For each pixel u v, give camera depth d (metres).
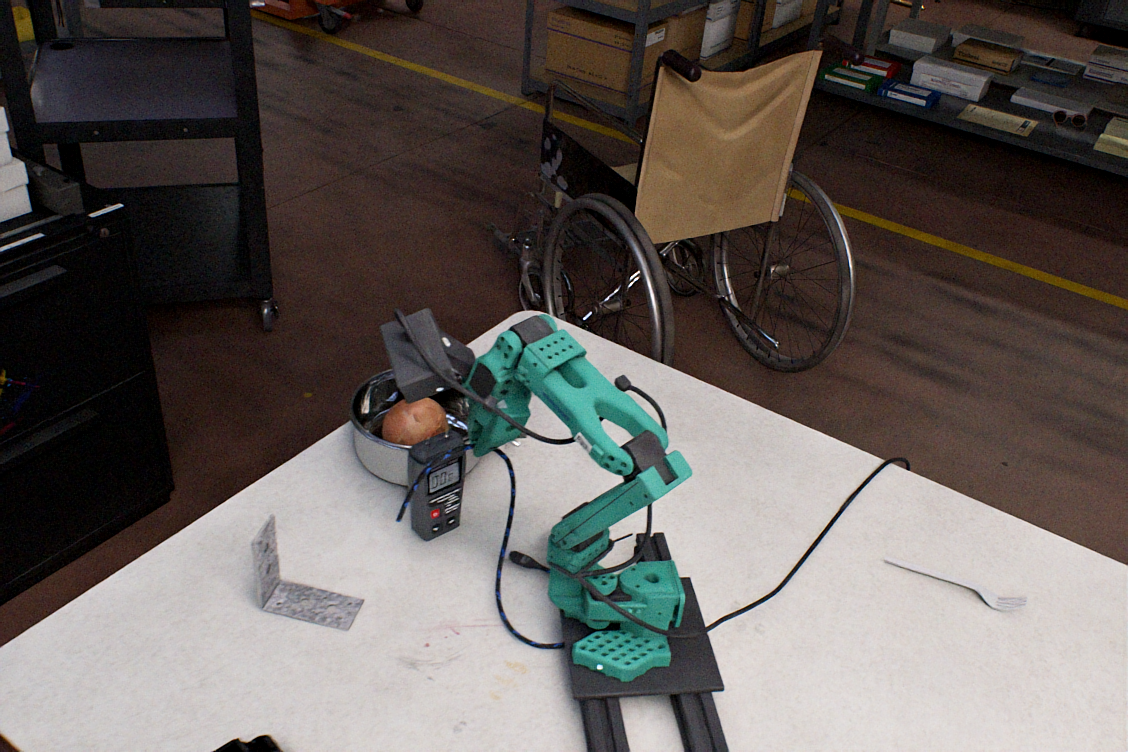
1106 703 1.000
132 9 5.455
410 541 1.098
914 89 4.731
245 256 3.052
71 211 1.971
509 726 0.920
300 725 0.903
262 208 2.814
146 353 2.203
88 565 2.276
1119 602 1.114
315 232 3.618
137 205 3.252
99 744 0.871
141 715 0.898
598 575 0.927
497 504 1.157
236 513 1.110
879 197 4.284
